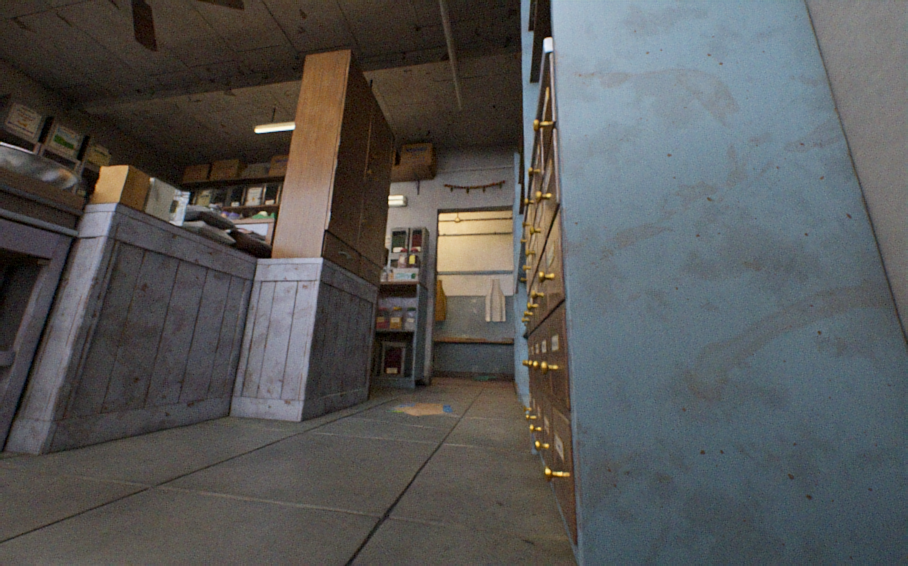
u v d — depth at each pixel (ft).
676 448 1.158
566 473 1.341
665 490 1.134
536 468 3.053
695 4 1.576
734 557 1.059
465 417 5.502
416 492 2.422
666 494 1.131
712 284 1.266
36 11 8.284
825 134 1.326
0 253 3.153
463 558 1.647
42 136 10.072
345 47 8.970
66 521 1.861
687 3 1.585
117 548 1.631
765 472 1.098
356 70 6.547
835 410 1.105
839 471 1.065
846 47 1.318
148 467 2.733
